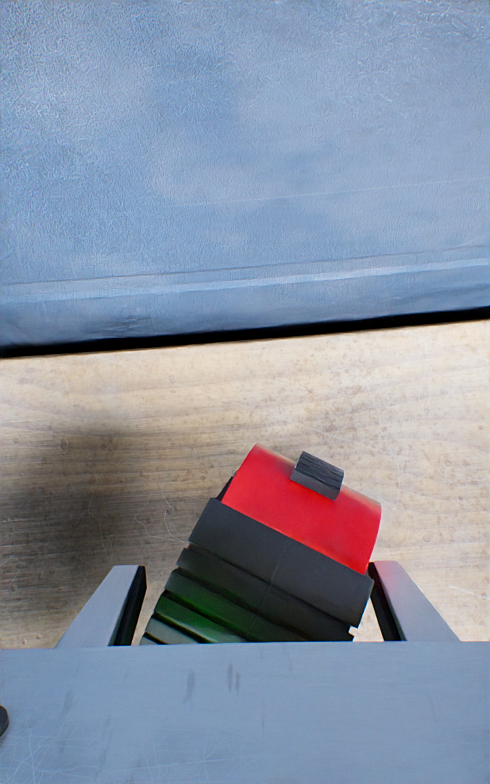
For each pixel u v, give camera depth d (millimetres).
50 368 235
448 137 152
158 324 261
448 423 231
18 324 250
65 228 178
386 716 87
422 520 225
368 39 119
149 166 152
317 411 232
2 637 218
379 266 224
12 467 229
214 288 228
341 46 120
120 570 164
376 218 188
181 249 196
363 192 172
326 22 114
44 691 92
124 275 212
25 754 82
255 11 110
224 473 228
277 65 123
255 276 223
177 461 229
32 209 167
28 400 233
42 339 270
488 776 78
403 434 230
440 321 291
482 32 120
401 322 287
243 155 151
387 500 226
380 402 233
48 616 219
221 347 237
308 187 167
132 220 176
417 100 137
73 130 137
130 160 149
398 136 149
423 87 133
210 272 216
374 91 133
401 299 257
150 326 263
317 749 82
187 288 227
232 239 192
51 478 228
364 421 231
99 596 152
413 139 151
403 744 82
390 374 235
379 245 206
